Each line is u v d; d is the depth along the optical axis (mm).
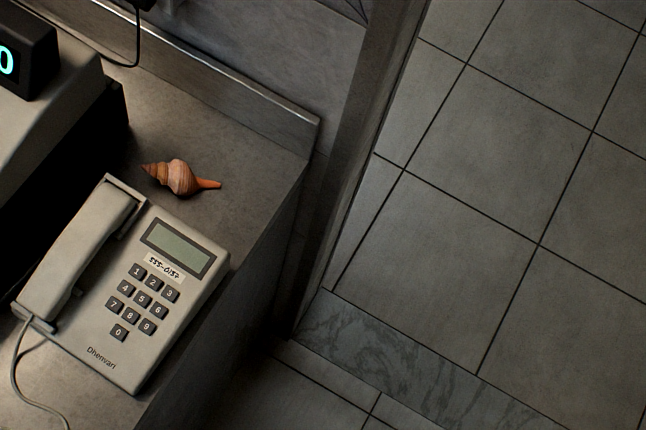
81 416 970
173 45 1073
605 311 2096
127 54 1156
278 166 1133
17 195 961
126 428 971
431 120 2257
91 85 984
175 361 1009
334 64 960
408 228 2118
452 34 2382
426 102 2278
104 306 986
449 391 1960
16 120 911
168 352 1013
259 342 1950
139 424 994
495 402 1963
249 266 1172
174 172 1072
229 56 1064
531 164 2242
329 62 962
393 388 1945
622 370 2039
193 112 1150
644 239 2194
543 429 1952
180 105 1152
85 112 1015
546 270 2121
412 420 1923
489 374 1991
